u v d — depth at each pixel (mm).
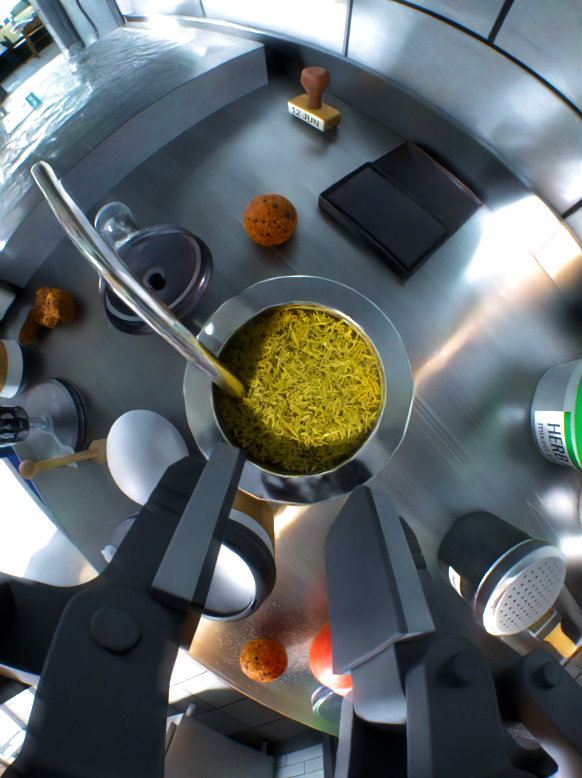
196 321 243
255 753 767
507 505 224
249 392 126
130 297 72
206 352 101
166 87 205
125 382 240
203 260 224
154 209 255
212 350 119
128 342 243
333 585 54
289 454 124
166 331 85
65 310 232
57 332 246
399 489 229
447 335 239
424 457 230
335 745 790
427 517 225
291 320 129
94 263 62
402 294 243
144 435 182
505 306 241
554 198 185
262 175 256
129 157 244
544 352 236
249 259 247
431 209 247
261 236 219
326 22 178
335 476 114
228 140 262
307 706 204
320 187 253
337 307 120
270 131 262
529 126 149
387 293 243
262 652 187
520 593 123
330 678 147
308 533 227
